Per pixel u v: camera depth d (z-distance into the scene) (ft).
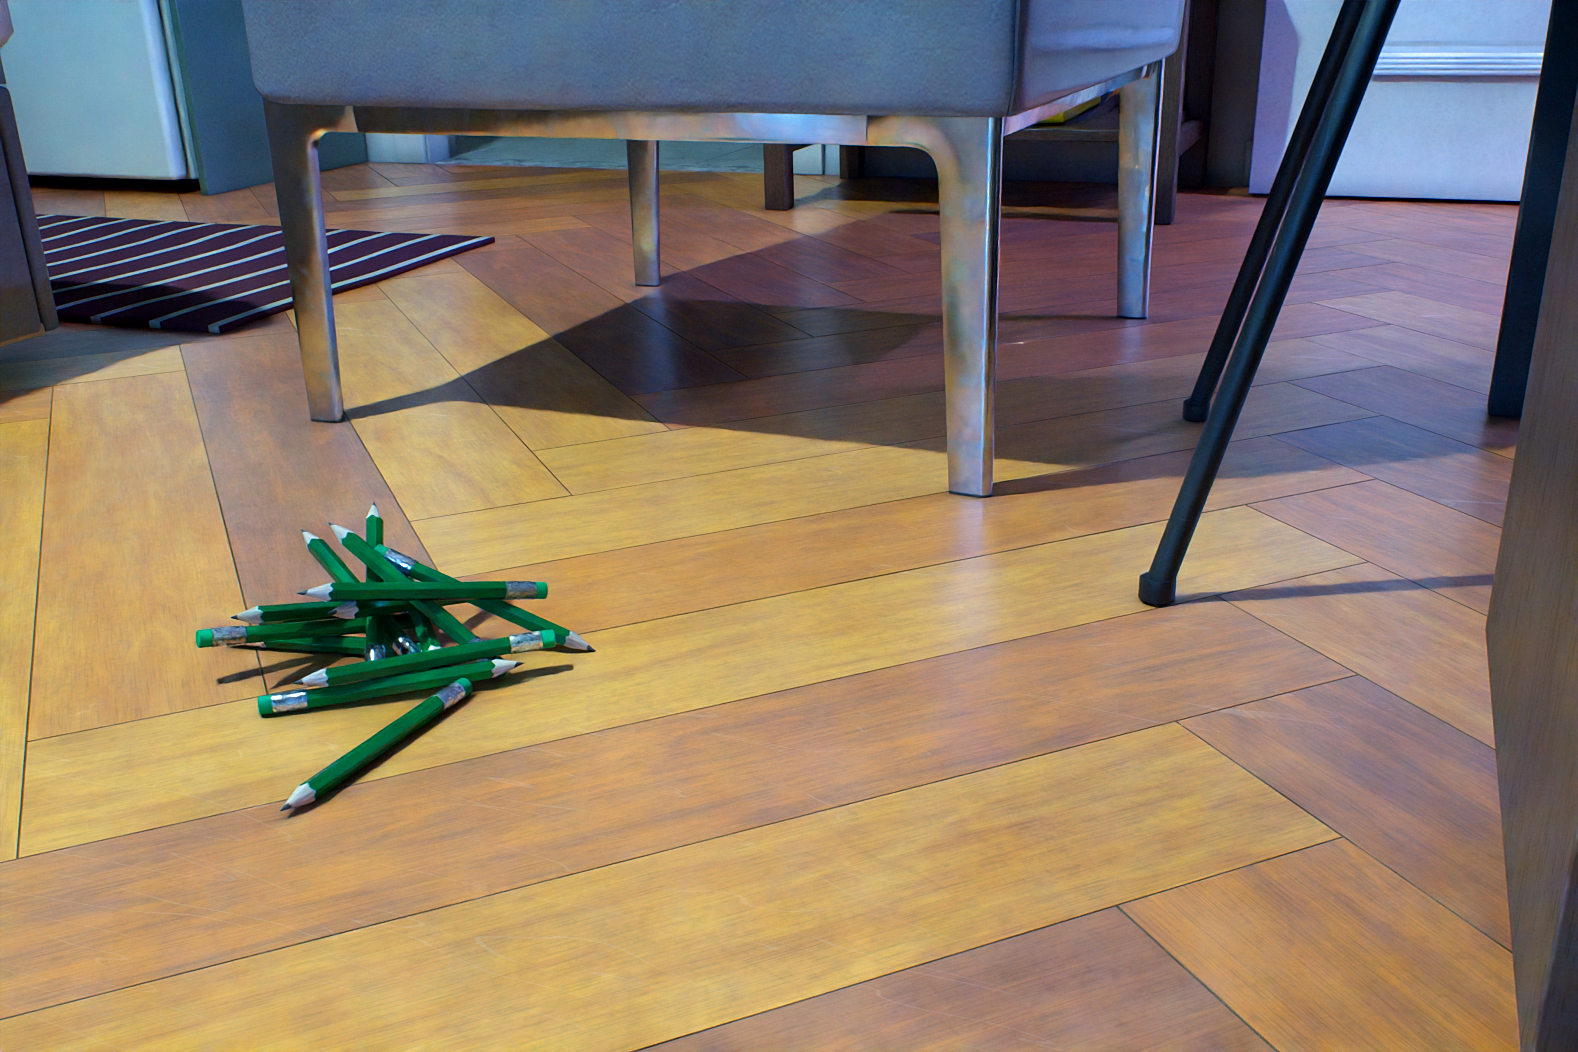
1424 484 3.943
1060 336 5.531
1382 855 2.356
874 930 2.209
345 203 9.035
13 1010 2.087
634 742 2.753
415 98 4.117
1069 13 3.759
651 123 3.912
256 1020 2.055
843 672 3.000
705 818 2.506
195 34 9.207
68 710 2.930
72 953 2.205
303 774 2.675
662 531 3.758
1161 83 5.418
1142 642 3.094
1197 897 2.264
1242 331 3.083
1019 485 4.013
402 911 2.282
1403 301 5.918
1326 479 3.996
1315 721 2.764
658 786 2.606
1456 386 4.789
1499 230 7.281
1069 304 6.019
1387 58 7.864
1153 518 3.758
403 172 10.299
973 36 3.454
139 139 9.413
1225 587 3.347
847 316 5.915
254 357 5.537
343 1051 1.992
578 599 3.374
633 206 6.425
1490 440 4.270
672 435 4.509
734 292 6.387
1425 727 2.733
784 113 3.728
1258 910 2.230
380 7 4.044
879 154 9.509
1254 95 8.581
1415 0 7.740
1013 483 4.029
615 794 2.585
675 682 2.977
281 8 4.183
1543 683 1.859
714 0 3.666
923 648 3.093
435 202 8.981
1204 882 2.300
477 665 2.955
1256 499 3.867
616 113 3.939
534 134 4.065
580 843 2.445
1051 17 3.614
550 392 4.988
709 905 2.277
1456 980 2.070
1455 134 7.909
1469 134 7.885
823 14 3.571
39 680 3.057
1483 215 7.678
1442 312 5.730
